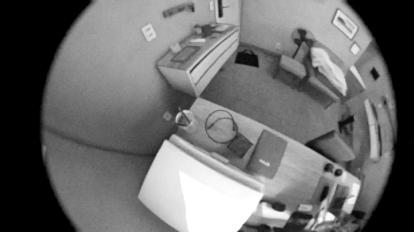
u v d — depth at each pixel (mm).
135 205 262
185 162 304
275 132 484
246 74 1556
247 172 435
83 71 137
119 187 282
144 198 261
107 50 217
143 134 798
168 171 296
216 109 544
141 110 684
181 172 294
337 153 365
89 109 257
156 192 271
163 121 1014
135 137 712
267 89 1441
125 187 317
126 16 165
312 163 407
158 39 482
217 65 868
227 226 225
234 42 916
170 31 514
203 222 234
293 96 1384
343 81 657
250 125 505
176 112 1172
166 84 822
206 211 248
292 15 686
